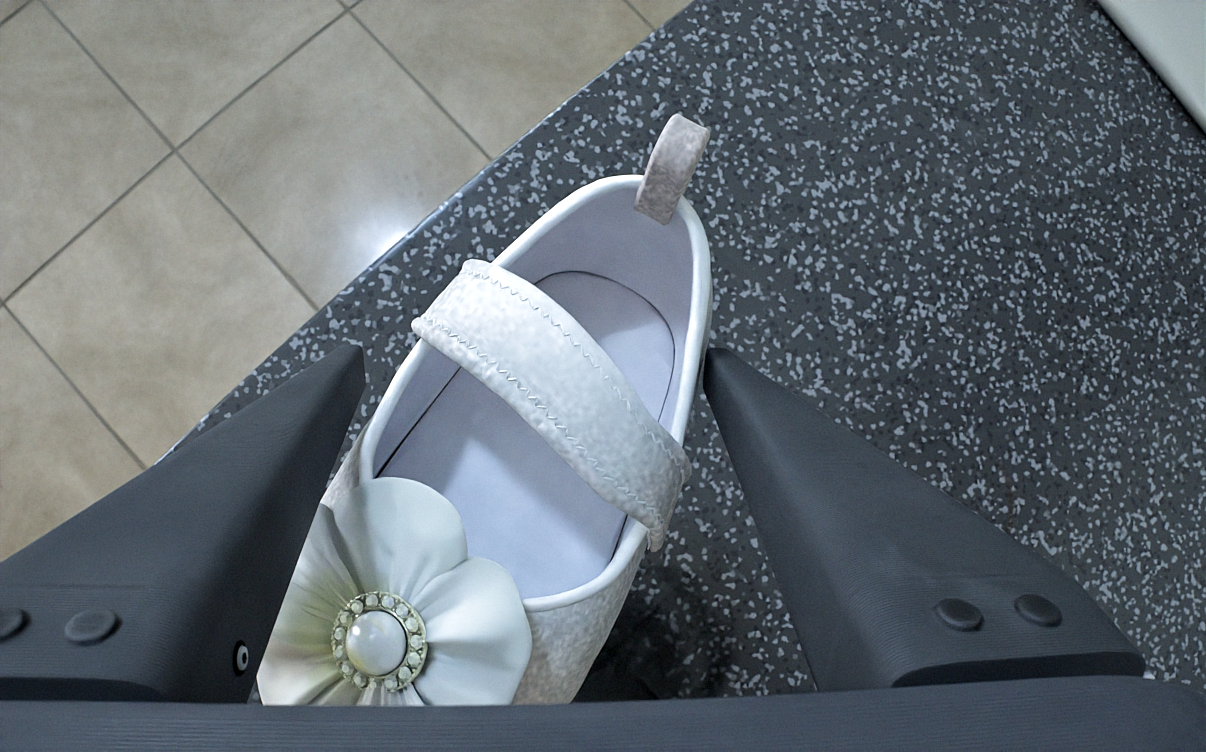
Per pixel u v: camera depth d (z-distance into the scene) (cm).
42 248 108.5
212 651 7.2
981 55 30.6
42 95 109.3
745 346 28.7
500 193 27.8
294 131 114.2
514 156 27.9
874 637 7.4
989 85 30.6
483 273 12.7
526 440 16.0
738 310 28.7
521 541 15.4
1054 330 30.5
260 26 114.1
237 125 113.1
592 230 16.0
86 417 108.5
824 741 5.5
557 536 15.6
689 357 13.9
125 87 111.0
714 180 28.8
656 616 27.8
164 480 9.1
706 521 28.3
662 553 28.0
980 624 7.3
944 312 29.8
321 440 11.3
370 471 12.7
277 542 9.2
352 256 114.7
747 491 11.8
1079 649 7.1
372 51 116.2
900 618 7.5
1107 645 7.2
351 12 116.1
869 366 29.3
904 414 29.4
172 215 111.3
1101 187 31.1
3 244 107.7
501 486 15.6
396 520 12.3
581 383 12.0
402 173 116.1
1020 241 30.4
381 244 115.3
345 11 116.0
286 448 10.1
